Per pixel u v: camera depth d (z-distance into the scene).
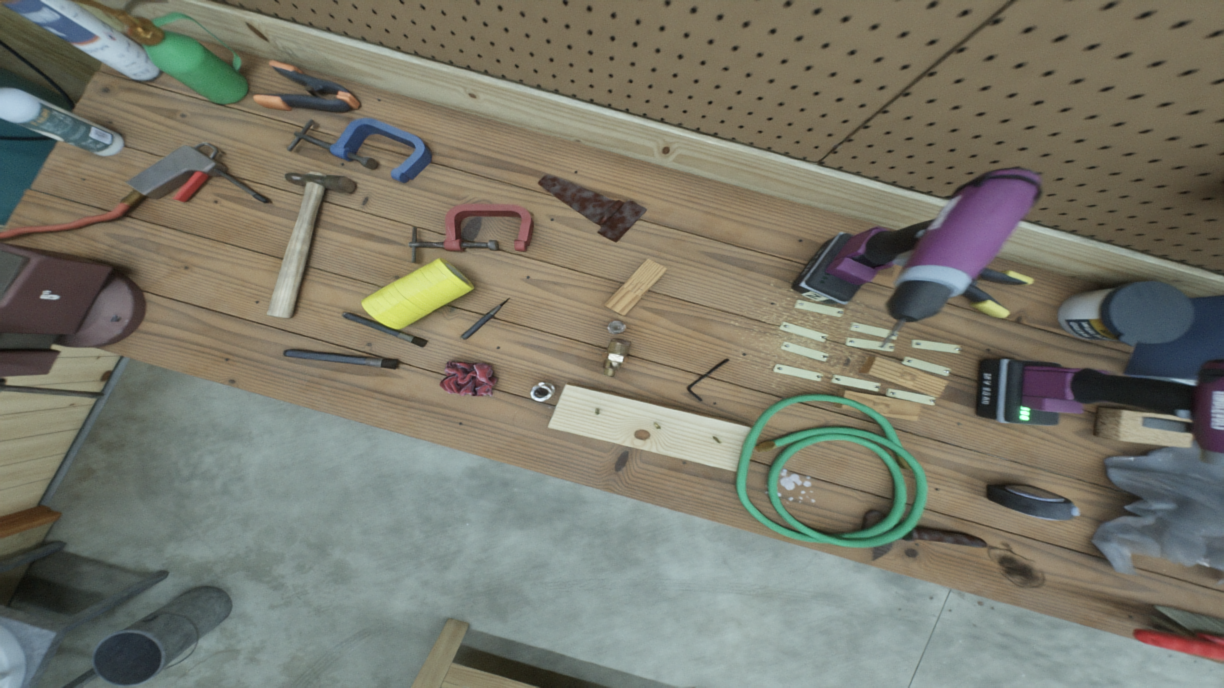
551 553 1.415
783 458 0.536
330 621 1.399
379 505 1.421
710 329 0.558
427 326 0.556
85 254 0.559
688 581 1.412
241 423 1.433
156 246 0.560
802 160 0.479
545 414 0.550
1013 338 0.559
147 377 1.440
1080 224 0.447
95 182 0.564
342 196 0.565
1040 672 1.402
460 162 0.568
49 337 0.507
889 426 0.527
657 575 1.413
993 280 0.552
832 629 1.406
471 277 0.560
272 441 1.431
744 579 1.414
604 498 1.426
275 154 0.568
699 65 0.369
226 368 0.551
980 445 0.551
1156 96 0.282
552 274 0.561
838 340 0.558
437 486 1.425
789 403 0.524
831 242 0.532
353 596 1.404
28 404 1.251
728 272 0.562
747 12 0.304
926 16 0.271
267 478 1.424
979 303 0.546
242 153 0.567
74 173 0.565
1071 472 0.550
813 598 1.411
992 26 0.266
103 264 0.520
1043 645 1.407
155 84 0.572
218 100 0.560
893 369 0.537
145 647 1.270
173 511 1.416
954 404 0.554
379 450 1.431
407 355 0.553
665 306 0.559
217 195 0.564
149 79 0.569
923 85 0.325
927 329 0.559
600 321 0.557
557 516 1.422
